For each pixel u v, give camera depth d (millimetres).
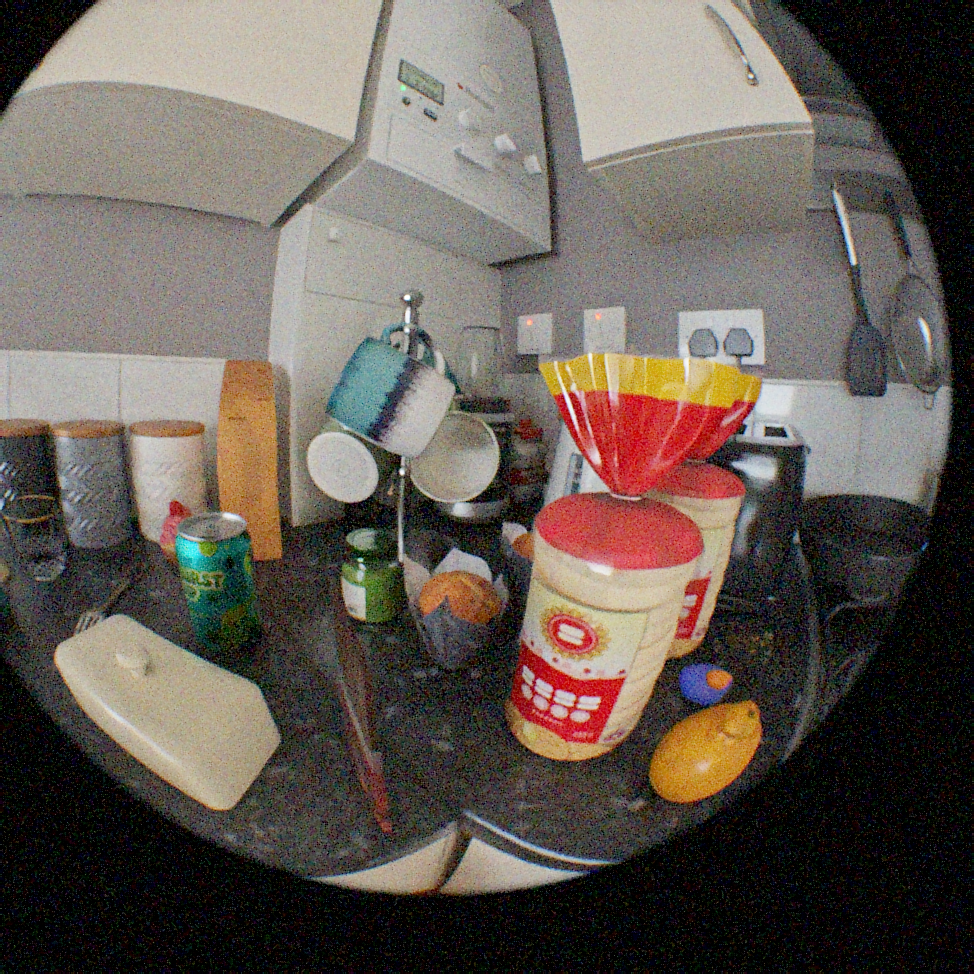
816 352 371
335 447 405
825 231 334
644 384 159
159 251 465
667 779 81
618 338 620
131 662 114
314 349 542
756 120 212
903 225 177
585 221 688
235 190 445
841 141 243
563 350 733
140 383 454
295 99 305
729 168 304
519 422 802
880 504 231
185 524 247
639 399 162
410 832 87
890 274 237
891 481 234
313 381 543
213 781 79
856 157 232
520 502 688
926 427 171
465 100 512
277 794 100
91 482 319
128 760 68
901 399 232
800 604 223
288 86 296
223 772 89
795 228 374
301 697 194
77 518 301
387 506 605
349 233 573
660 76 282
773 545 236
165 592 282
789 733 67
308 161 393
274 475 409
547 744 142
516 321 823
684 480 236
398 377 333
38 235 305
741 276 466
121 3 108
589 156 368
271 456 407
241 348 578
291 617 295
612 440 179
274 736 142
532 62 681
